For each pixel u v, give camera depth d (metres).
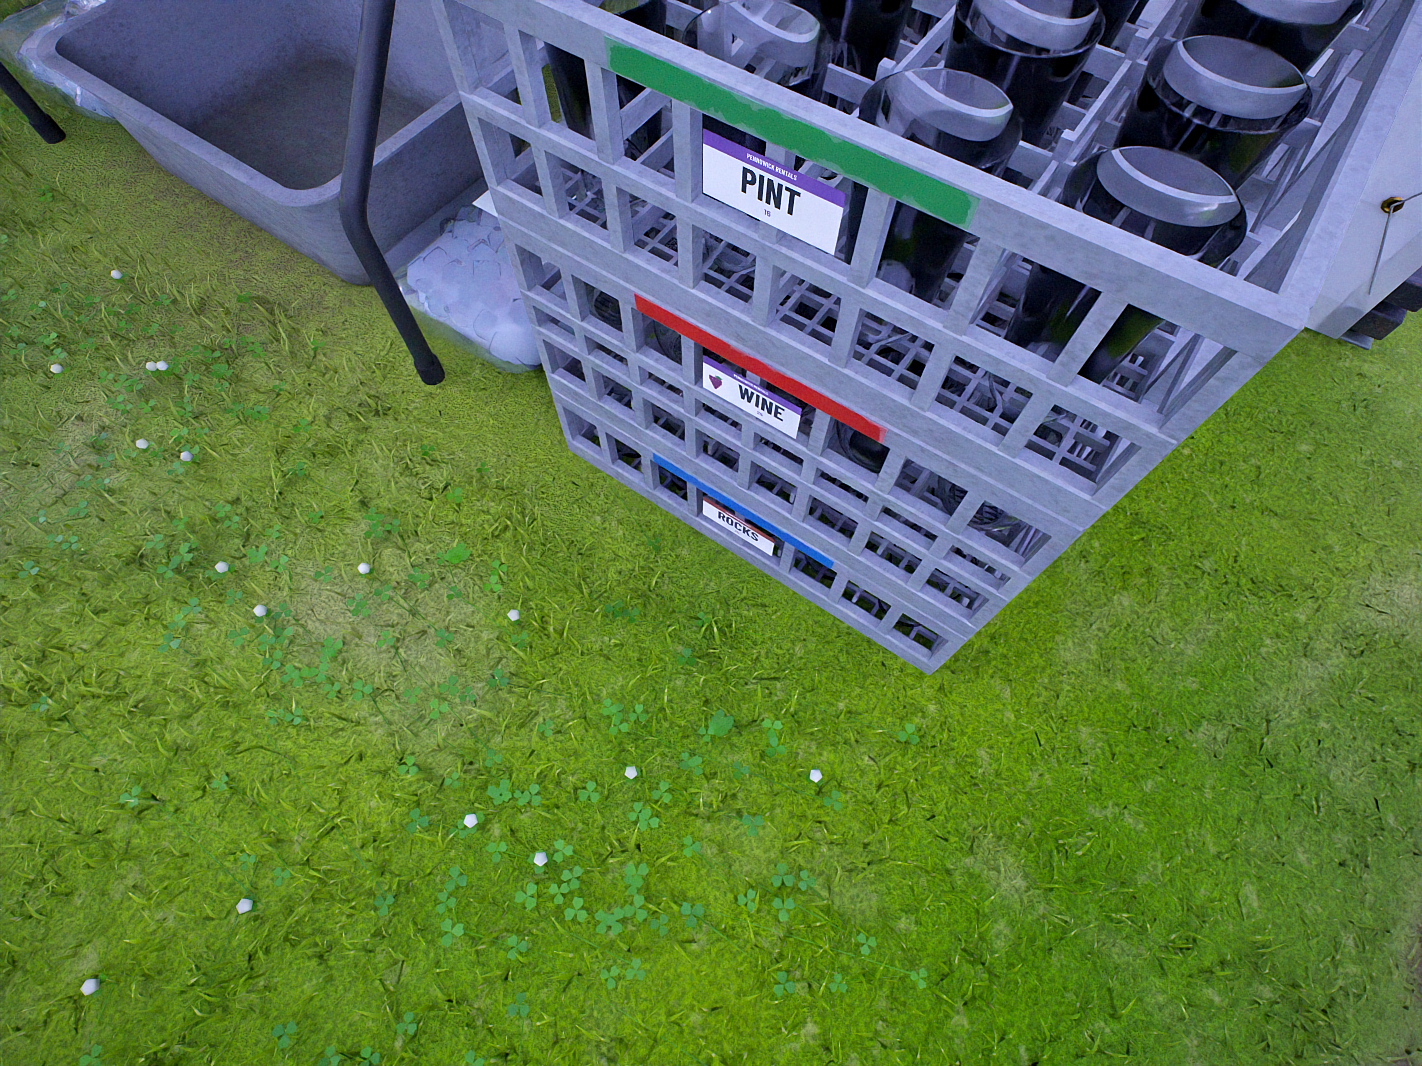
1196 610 0.807
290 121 1.169
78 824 0.703
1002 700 0.761
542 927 0.665
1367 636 0.795
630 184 0.462
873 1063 0.621
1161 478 0.883
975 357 0.403
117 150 1.139
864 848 0.696
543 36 0.412
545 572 0.823
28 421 0.894
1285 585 0.821
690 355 0.573
